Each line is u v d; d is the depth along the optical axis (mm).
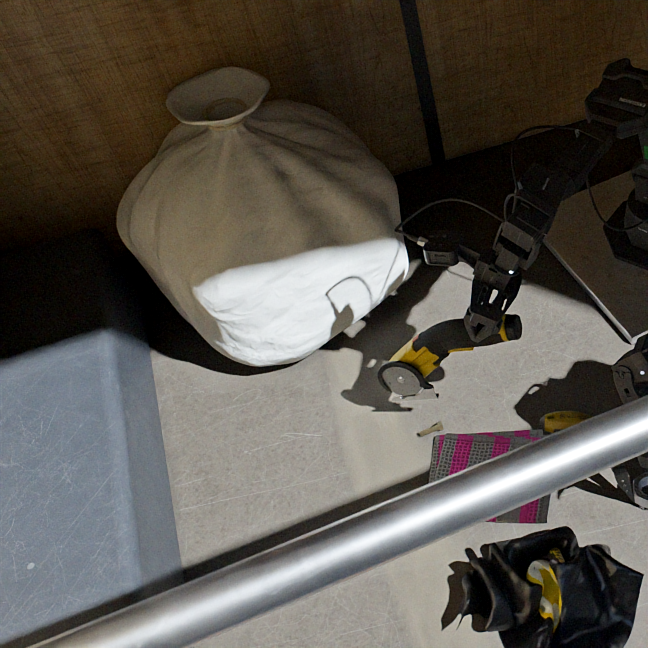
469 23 1715
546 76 1879
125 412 1229
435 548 1271
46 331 1309
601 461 616
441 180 1857
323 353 1530
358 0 1586
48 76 1438
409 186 1845
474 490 588
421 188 1839
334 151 1388
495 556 1197
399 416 1434
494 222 1762
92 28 1420
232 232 1272
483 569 1185
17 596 1021
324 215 1358
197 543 1282
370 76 1695
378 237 1431
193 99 1314
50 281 1382
